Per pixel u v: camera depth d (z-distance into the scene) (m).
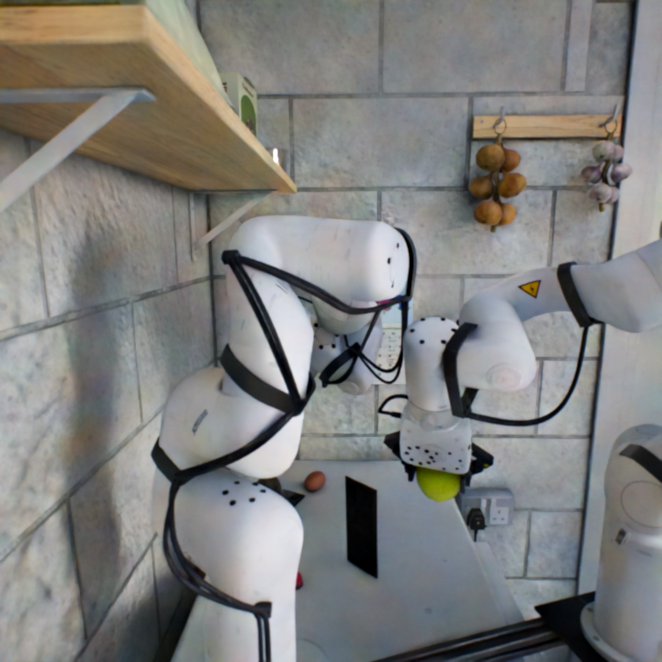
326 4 1.120
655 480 0.513
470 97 1.154
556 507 1.345
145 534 0.831
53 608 0.566
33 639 0.529
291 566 0.450
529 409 1.294
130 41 0.269
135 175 0.791
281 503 0.455
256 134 1.069
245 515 0.432
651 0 1.091
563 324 1.249
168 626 0.948
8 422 0.489
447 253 1.221
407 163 1.183
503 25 1.121
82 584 0.629
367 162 1.184
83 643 0.637
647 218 1.184
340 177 1.192
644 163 1.156
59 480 0.578
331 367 0.777
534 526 1.358
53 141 0.363
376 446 1.323
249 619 0.433
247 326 0.430
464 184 1.190
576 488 1.334
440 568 0.857
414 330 0.567
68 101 0.369
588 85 1.144
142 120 0.444
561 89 1.147
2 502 0.481
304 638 0.708
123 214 0.747
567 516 1.350
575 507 1.344
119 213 0.734
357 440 1.321
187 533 0.453
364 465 1.249
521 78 1.141
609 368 1.252
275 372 0.429
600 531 1.339
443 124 1.164
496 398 1.290
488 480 1.335
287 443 0.443
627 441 0.595
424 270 1.230
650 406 1.316
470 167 1.181
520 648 0.675
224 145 0.563
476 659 0.649
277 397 0.423
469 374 0.540
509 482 1.334
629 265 0.484
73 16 0.266
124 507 0.751
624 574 0.612
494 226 1.132
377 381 1.286
